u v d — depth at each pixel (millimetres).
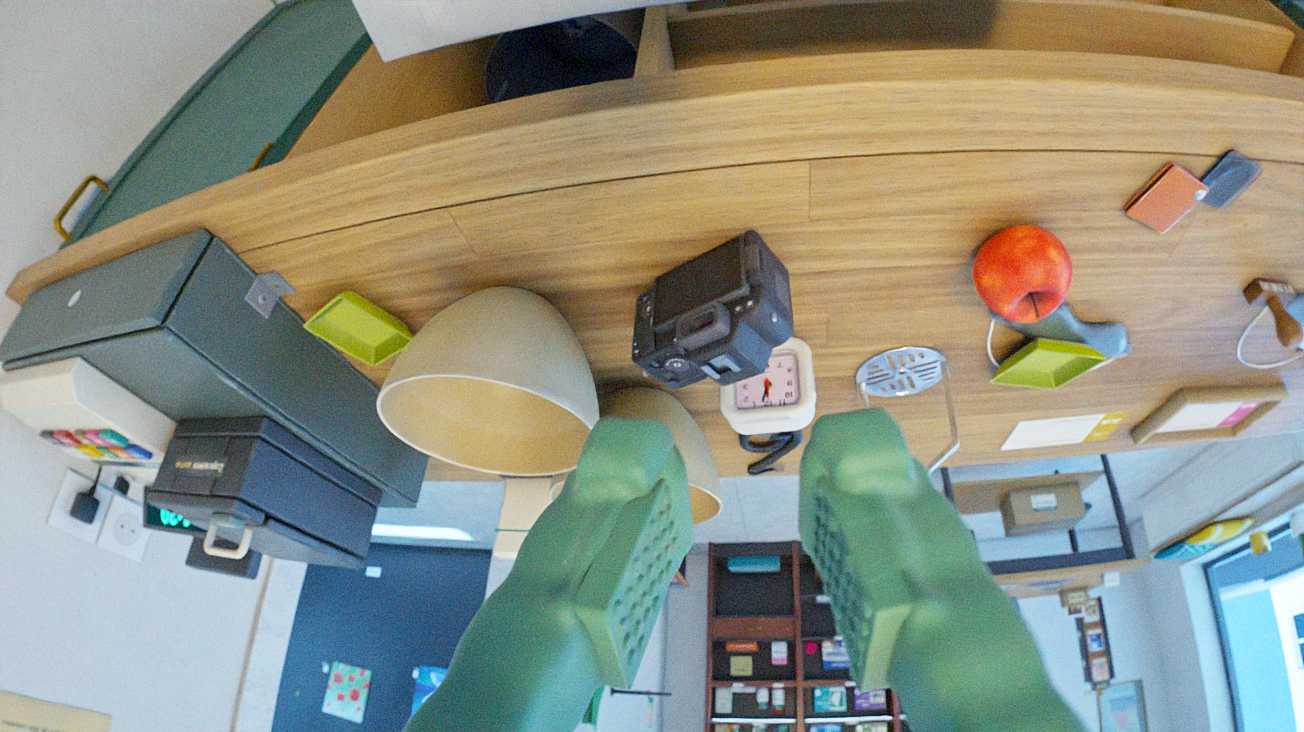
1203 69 267
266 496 458
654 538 93
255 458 449
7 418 475
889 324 489
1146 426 622
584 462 95
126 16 602
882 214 381
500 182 370
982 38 485
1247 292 395
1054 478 2596
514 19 361
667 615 4609
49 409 404
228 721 761
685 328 396
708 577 4387
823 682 3811
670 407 571
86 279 418
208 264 398
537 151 348
